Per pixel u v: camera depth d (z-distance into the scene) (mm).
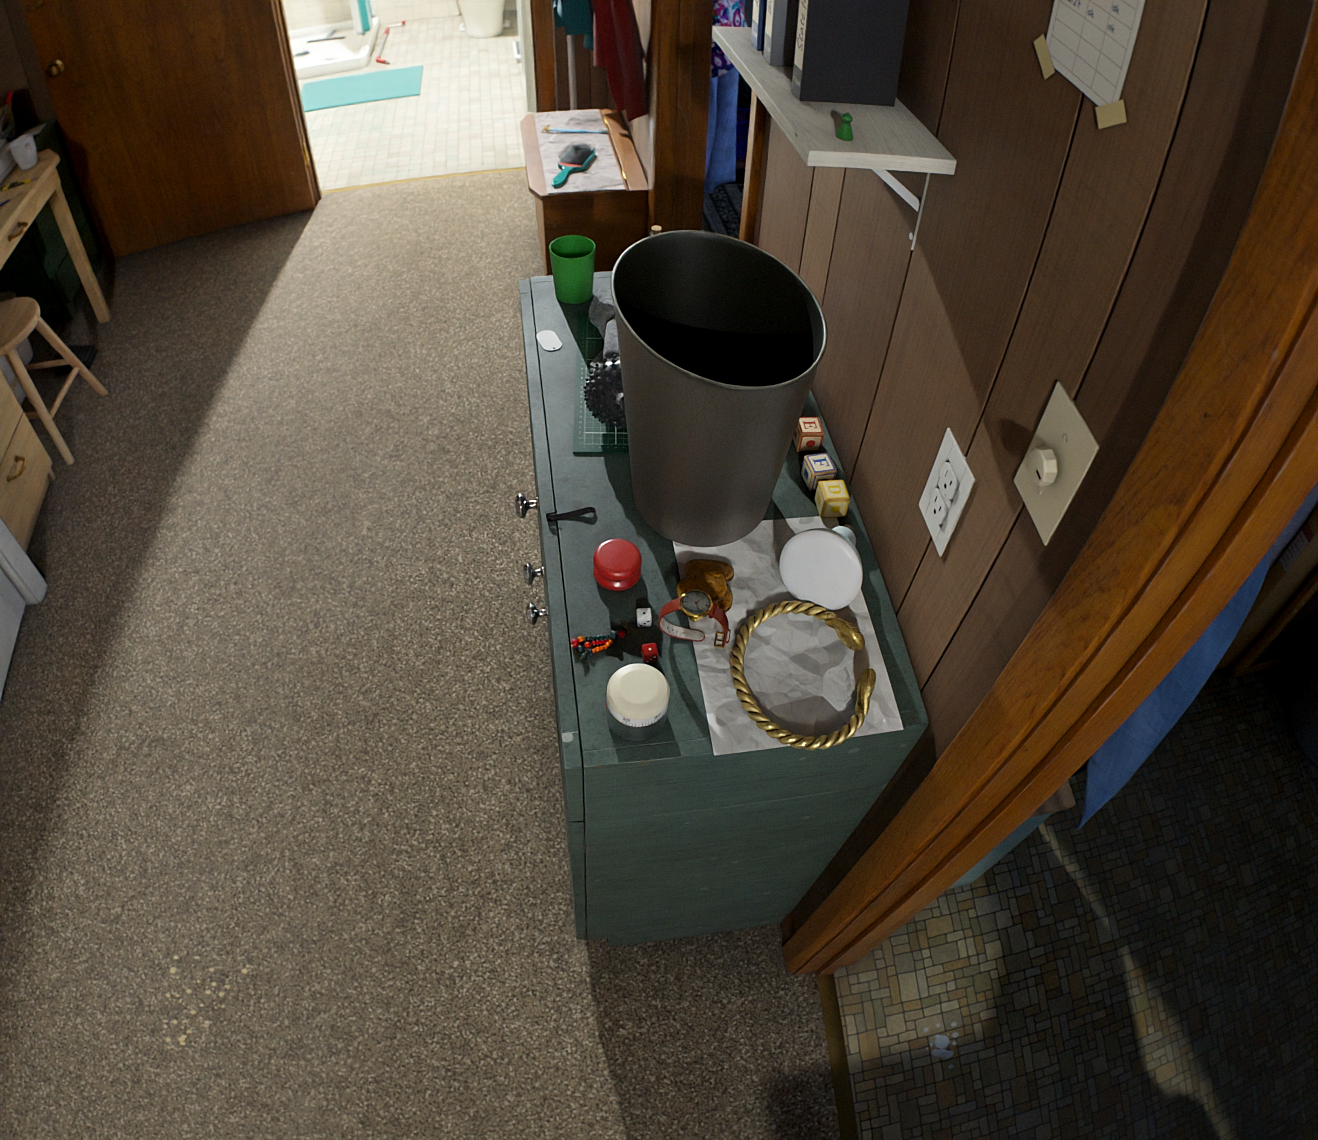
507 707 1879
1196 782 1634
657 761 884
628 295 926
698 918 1451
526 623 2003
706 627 970
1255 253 324
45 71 2375
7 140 2401
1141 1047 1299
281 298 2821
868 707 876
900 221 814
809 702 908
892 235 841
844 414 1079
